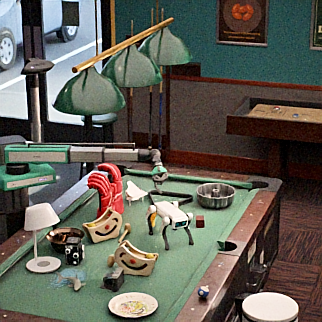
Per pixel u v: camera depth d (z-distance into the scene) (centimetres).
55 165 841.3
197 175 582.4
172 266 458.5
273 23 767.4
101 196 502.1
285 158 773.5
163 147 843.6
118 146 861.5
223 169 828.3
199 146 831.7
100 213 506.7
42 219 441.6
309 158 797.4
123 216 525.0
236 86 798.7
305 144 794.2
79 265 460.2
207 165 834.7
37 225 440.8
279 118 716.3
